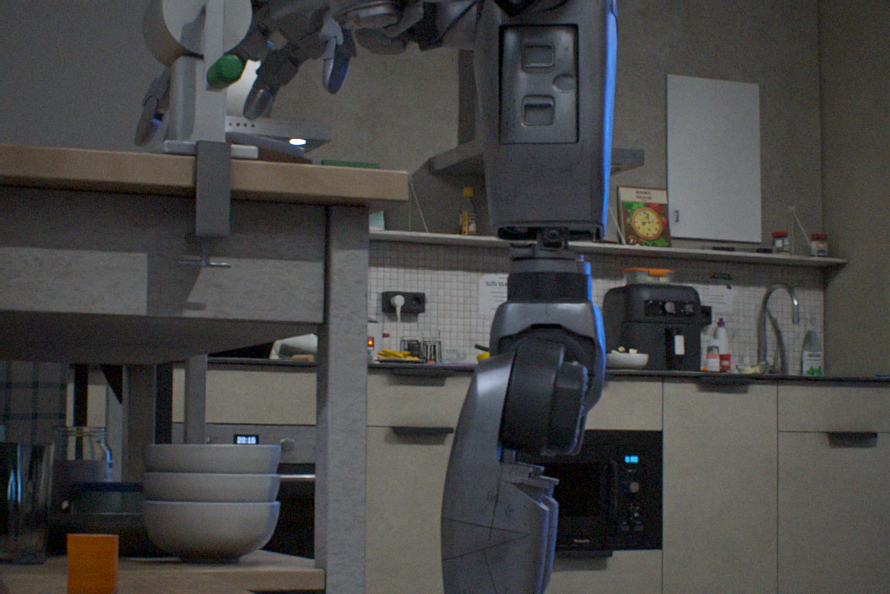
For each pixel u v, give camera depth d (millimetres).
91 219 1654
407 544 5536
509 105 1792
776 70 6926
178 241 1685
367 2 1647
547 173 1791
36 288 1629
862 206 6699
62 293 1638
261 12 1851
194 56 1697
